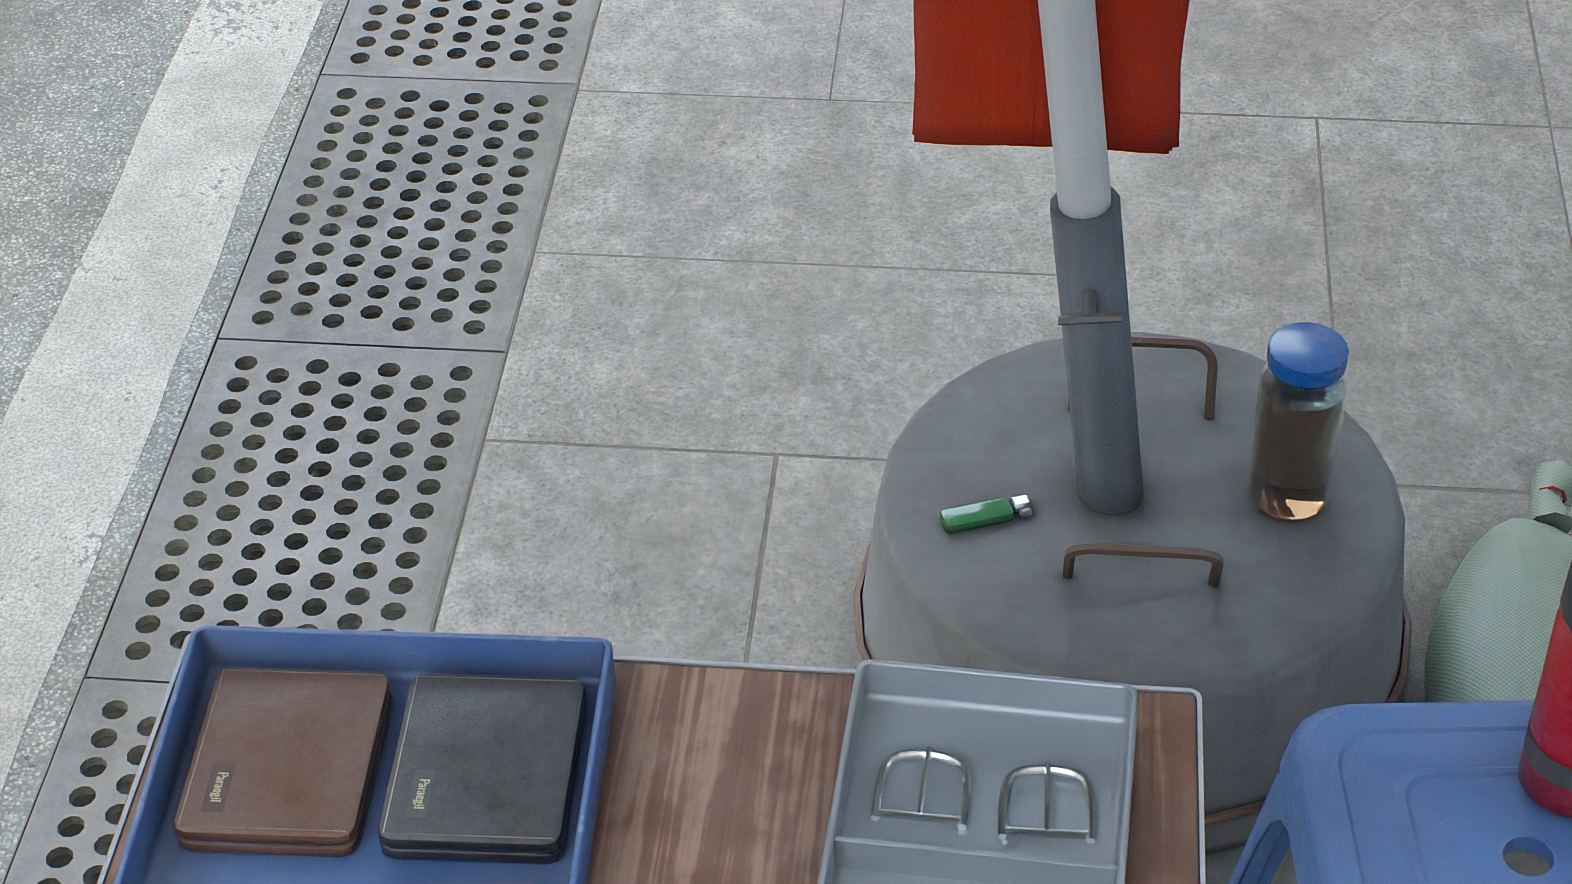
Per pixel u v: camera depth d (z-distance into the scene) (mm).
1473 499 2575
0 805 2339
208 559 2567
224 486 2631
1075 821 1376
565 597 2508
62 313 2831
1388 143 2994
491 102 3094
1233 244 2869
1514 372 2707
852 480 2615
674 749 1424
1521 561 2392
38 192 2988
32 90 3133
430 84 3124
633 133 3043
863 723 1428
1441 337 2749
